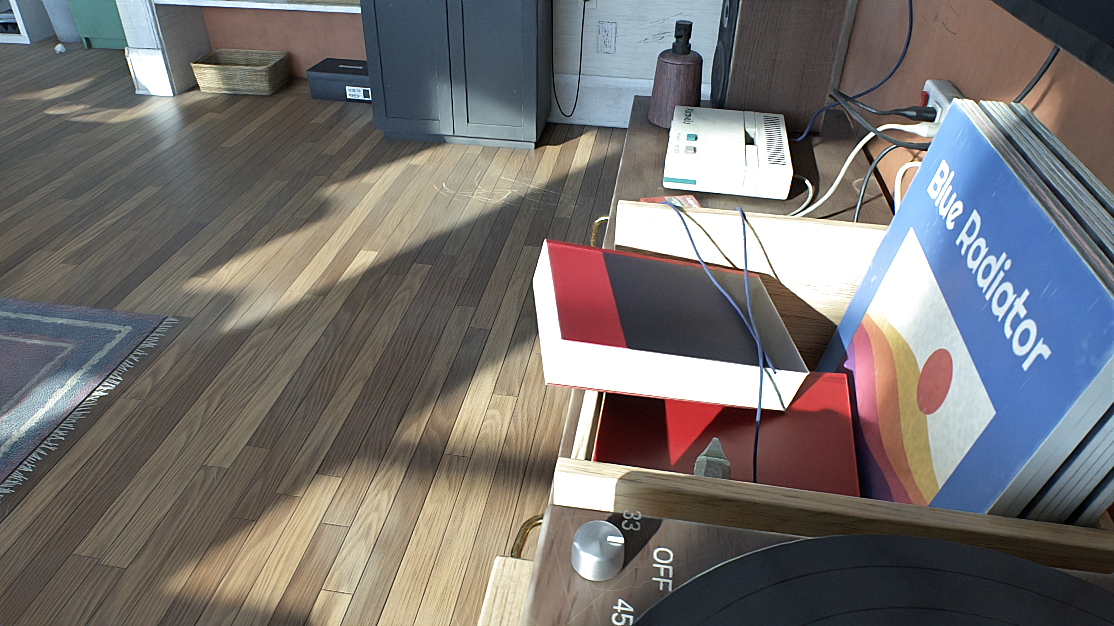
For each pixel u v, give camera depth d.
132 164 2.634
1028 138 0.515
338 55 3.372
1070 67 0.719
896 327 0.582
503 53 2.569
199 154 2.714
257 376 1.694
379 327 1.857
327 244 2.190
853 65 1.586
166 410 1.595
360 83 3.132
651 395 0.577
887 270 0.629
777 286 0.708
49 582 1.242
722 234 0.688
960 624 0.281
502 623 0.385
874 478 0.552
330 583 1.255
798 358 0.588
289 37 3.359
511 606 0.393
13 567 1.264
